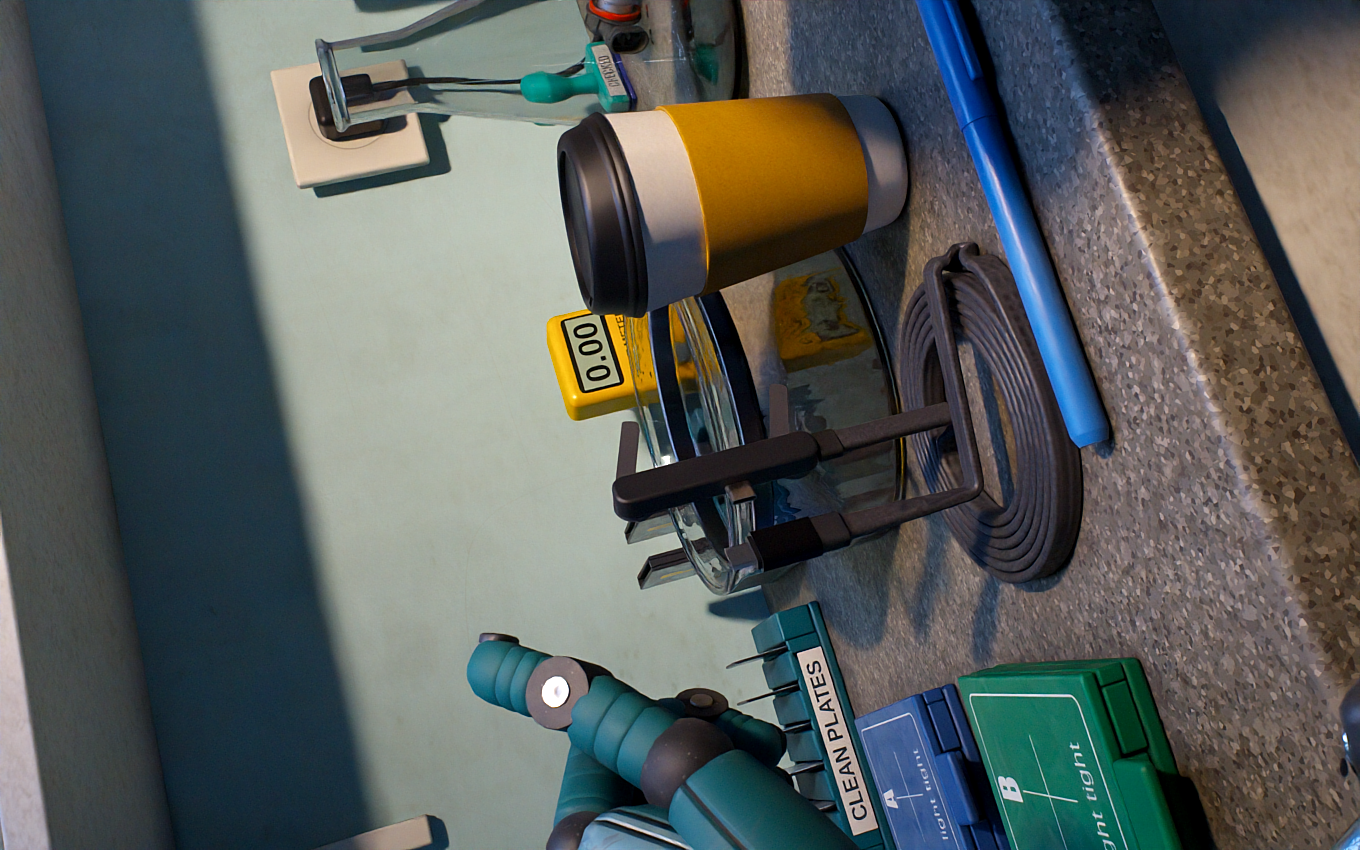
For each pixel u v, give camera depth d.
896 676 0.533
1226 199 0.288
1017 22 0.311
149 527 0.711
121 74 0.791
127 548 0.706
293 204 0.780
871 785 0.601
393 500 0.734
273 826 0.674
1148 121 0.292
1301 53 0.316
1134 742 0.322
